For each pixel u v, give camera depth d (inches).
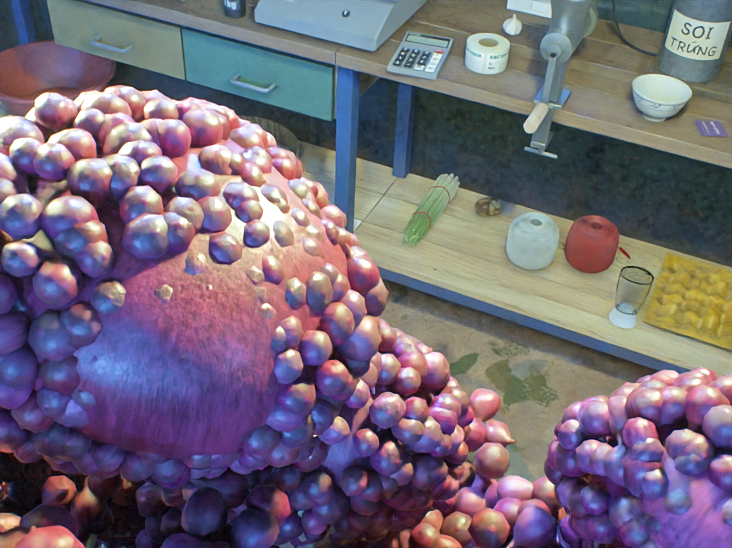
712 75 73.81
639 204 95.99
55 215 12.79
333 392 14.64
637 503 15.81
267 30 79.22
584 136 94.13
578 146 95.11
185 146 14.67
